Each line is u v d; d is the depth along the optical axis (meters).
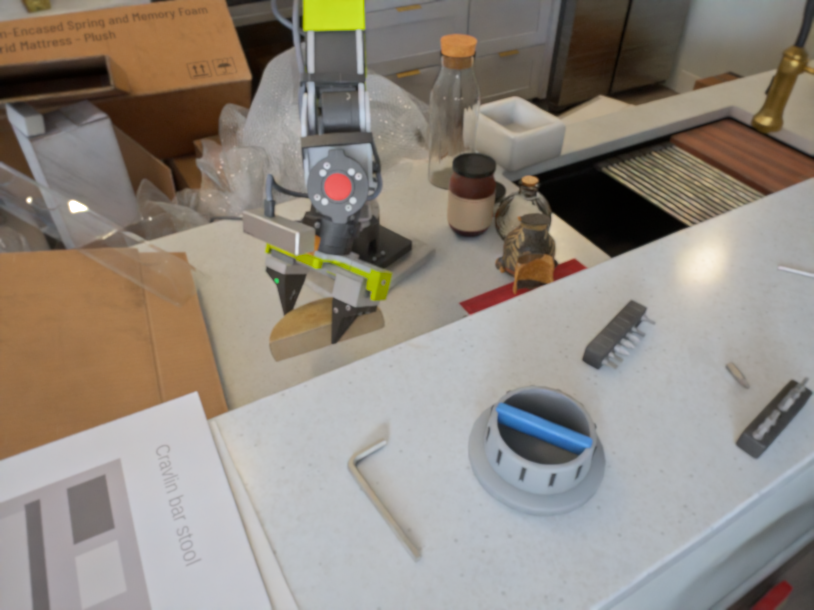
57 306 0.770
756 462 0.400
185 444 0.408
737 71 3.368
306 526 0.367
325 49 0.658
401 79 2.897
